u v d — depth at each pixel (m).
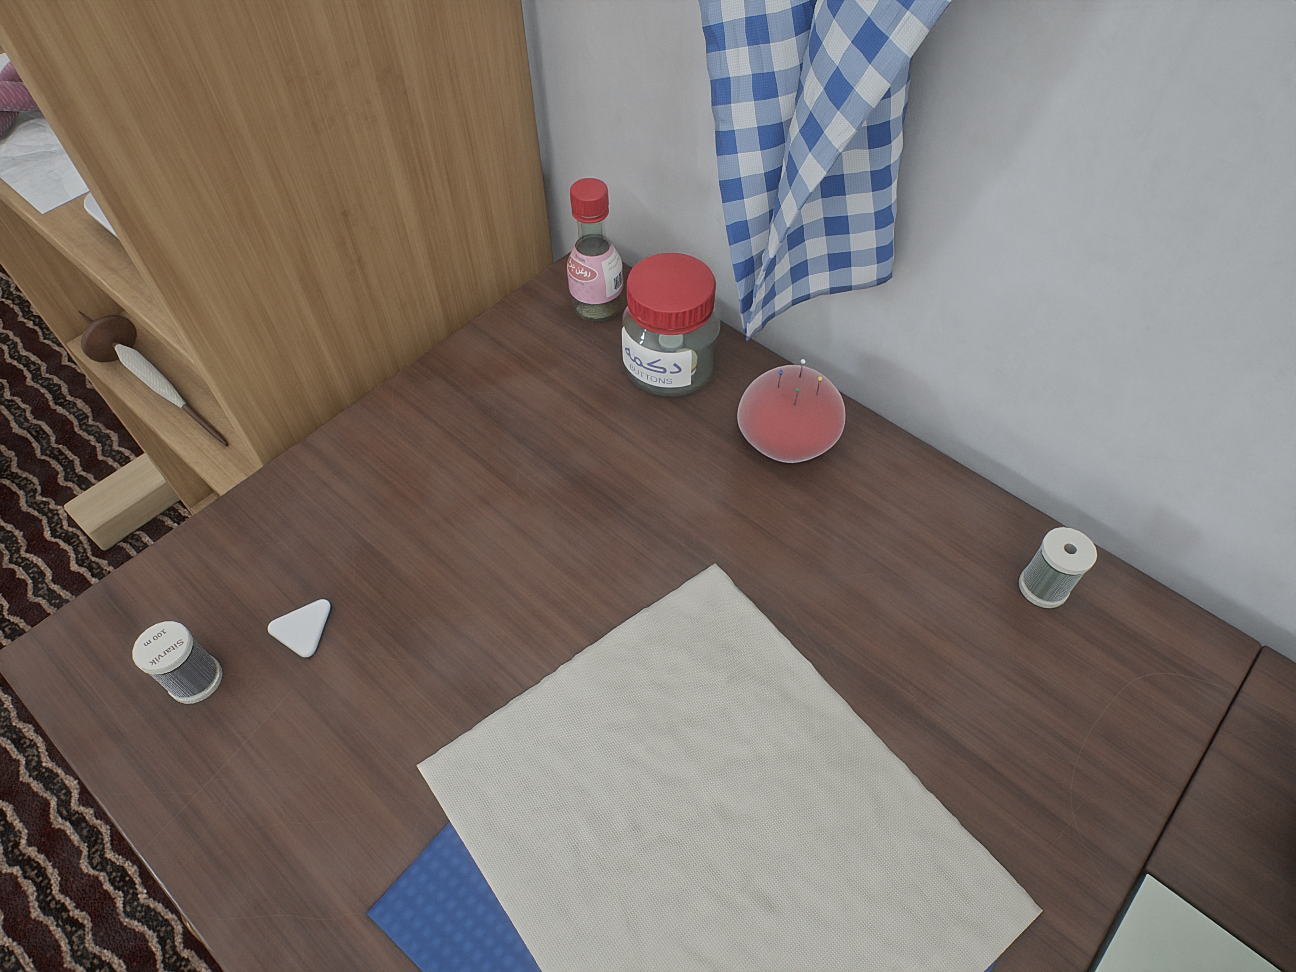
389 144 0.575
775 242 0.449
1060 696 0.481
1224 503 0.484
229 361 0.573
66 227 0.669
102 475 1.521
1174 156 0.392
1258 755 0.462
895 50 0.360
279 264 0.562
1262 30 0.342
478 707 0.479
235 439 1.012
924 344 0.560
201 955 1.091
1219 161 0.381
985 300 0.508
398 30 0.536
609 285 0.623
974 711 0.476
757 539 0.540
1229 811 0.445
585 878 0.425
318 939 0.413
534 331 0.645
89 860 1.156
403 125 0.576
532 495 0.560
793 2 0.392
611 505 0.555
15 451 1.552
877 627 0.505
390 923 0.416
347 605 0.515
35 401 1.620
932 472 0.569
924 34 0.352
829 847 0.431
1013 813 0.445
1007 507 0.553
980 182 0.464
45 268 1.038
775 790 0.448
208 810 0.448
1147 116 0.389
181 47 0.448
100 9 0.413
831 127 0.393
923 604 0.514
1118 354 0.472
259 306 0.568
